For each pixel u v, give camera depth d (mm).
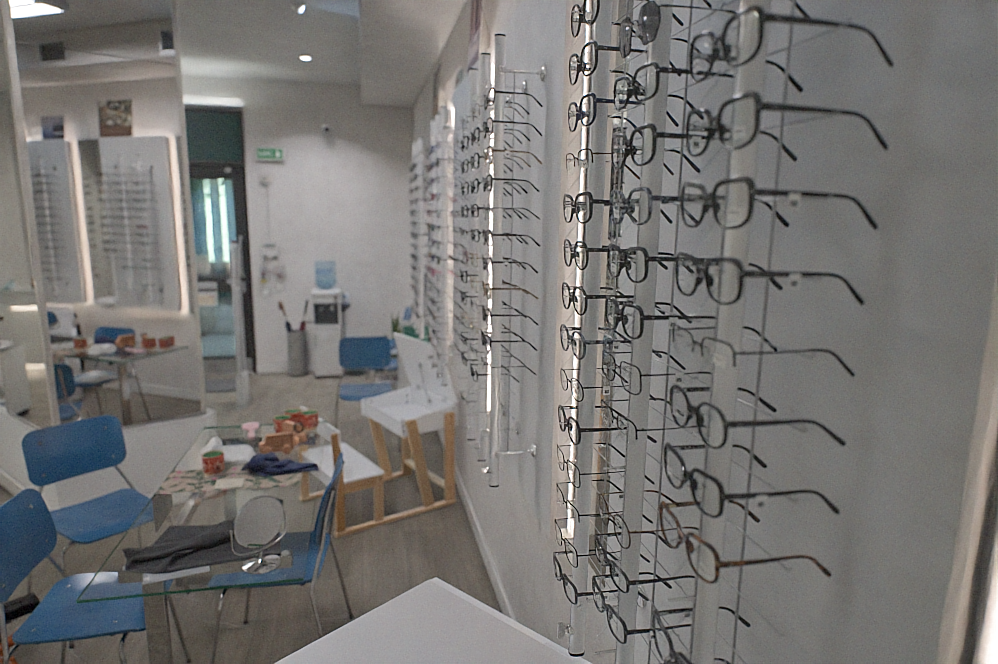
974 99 551
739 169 658
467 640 1452
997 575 636
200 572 1909
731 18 609
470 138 2152
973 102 552
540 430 1949
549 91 1769
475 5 2944
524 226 2077
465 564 3363
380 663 1373
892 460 647
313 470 2672
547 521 1899
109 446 3099
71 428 2993
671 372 1108
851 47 687
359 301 7410
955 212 572
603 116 1053
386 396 4308
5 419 4026
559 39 1671
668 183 1101
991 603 643
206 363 7215
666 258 824
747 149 654
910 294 621
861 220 679
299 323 7315
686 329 715
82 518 2863
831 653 740
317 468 2692
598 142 1059
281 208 7047
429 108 5556
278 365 7338
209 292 7084
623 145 858
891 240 641
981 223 548
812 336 758
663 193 1120
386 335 7549
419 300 4325
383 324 7517
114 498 3057
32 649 2664
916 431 618
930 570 607
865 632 688
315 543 2352
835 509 691
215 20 4956
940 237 587
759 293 857
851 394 699
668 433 1125
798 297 780
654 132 793
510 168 2248
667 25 831
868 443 677
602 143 1061
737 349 695
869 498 678
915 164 611
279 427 3065
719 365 654
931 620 607
